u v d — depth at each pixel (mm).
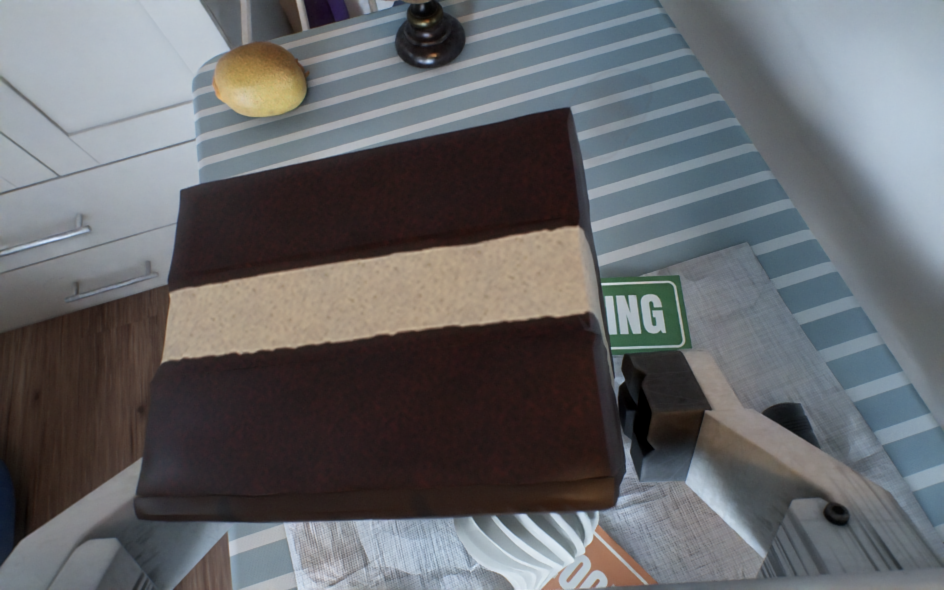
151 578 76
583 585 228
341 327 55
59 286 1127
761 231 293
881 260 347
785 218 296
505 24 375
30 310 1169
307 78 367
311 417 53
